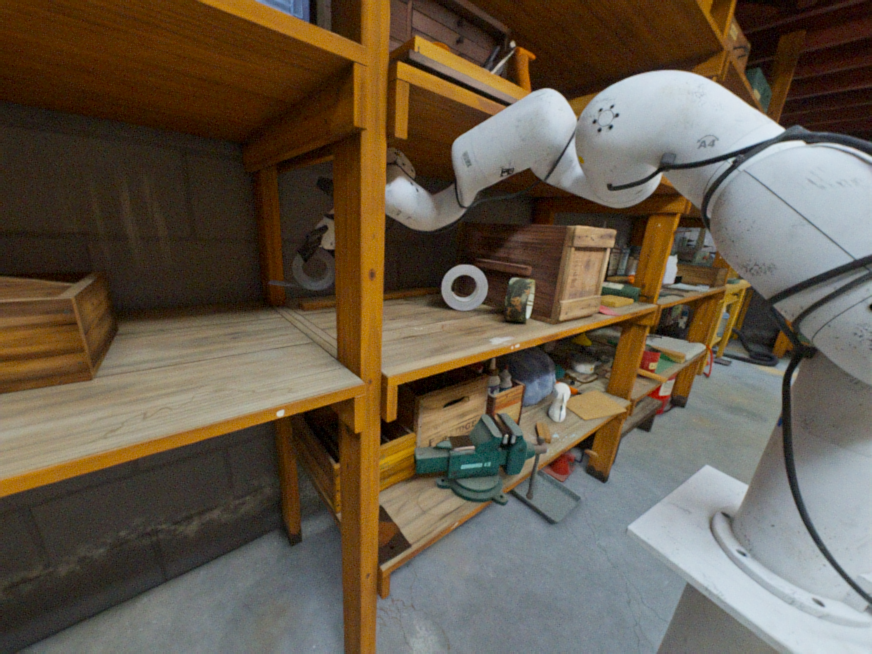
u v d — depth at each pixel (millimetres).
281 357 561
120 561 902
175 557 992
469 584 1049
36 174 632
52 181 647
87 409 381
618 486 1509
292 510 1094
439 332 752
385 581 654
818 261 221
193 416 382
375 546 634
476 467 829
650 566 1143
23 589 786
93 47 364
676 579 1103
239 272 897
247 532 1120
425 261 1285
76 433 340
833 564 257
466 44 774
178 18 301
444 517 769
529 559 1143
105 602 906
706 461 1722
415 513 775
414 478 883
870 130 3040
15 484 284
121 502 867
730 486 440
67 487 789
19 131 605
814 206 219
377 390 533
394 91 405
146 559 943
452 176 1121
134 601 938
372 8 376
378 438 563
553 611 987
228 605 947
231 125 655
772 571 314
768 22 1613
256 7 300
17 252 644
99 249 716
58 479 302
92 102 558
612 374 1425
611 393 1439
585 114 361
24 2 287
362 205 434
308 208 964
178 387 443
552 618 968
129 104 559
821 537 285
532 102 424
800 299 233
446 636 909
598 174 390
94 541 852
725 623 339
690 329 2284
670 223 1189
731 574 320
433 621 943
